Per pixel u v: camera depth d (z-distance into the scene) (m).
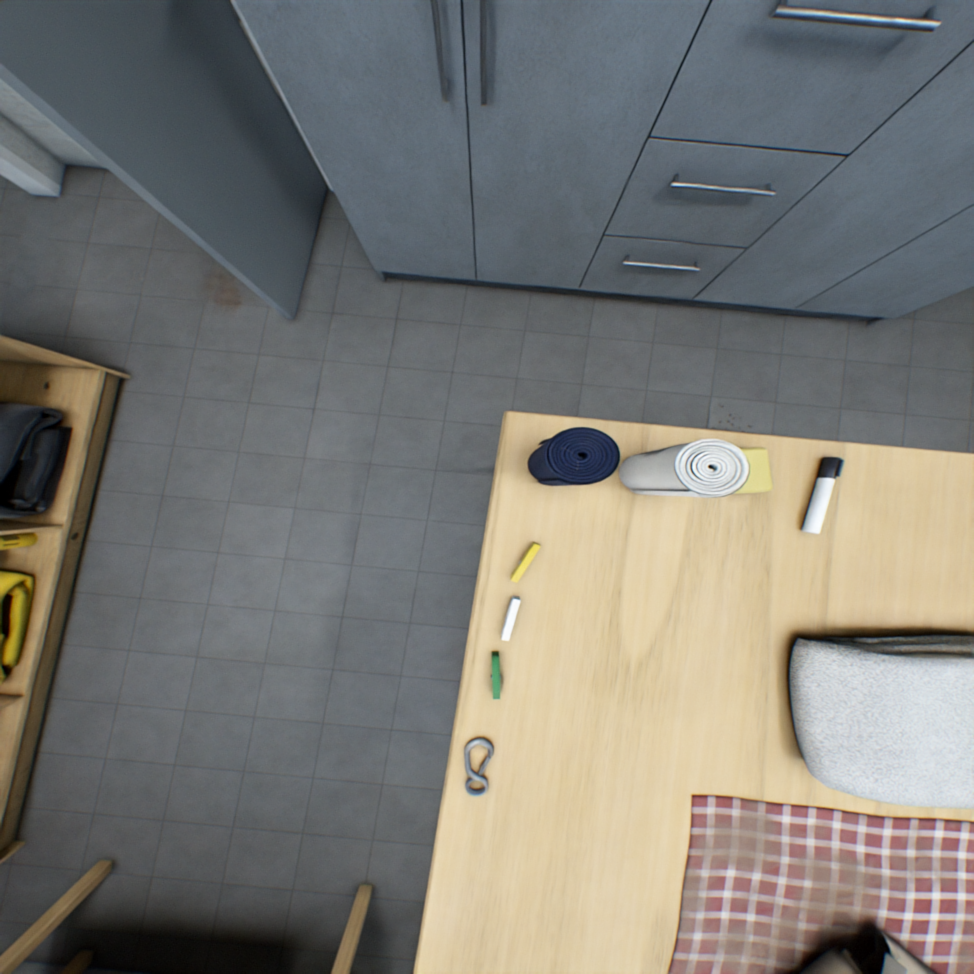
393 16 0.531
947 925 0.357
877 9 0.477
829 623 0.375
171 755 1.174
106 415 1.224
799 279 1.035
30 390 1.146
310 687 1.189
